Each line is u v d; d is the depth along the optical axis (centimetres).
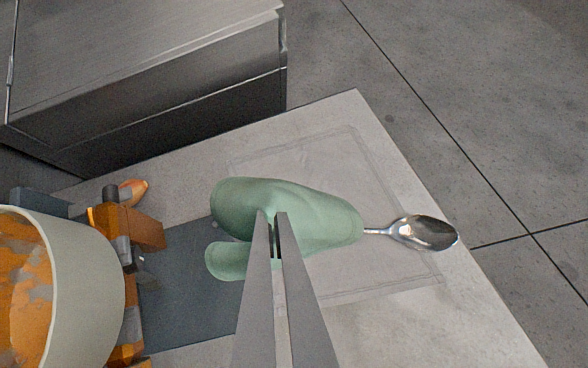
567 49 120.5
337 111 49.0
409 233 38.7
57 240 16.0
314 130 48.7
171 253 46.1
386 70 138.6
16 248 22.1
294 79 150.4
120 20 50.9
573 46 120.4
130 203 49.4
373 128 46.2
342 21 157.5
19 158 59.2
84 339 15.4
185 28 45.5
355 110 48.2
